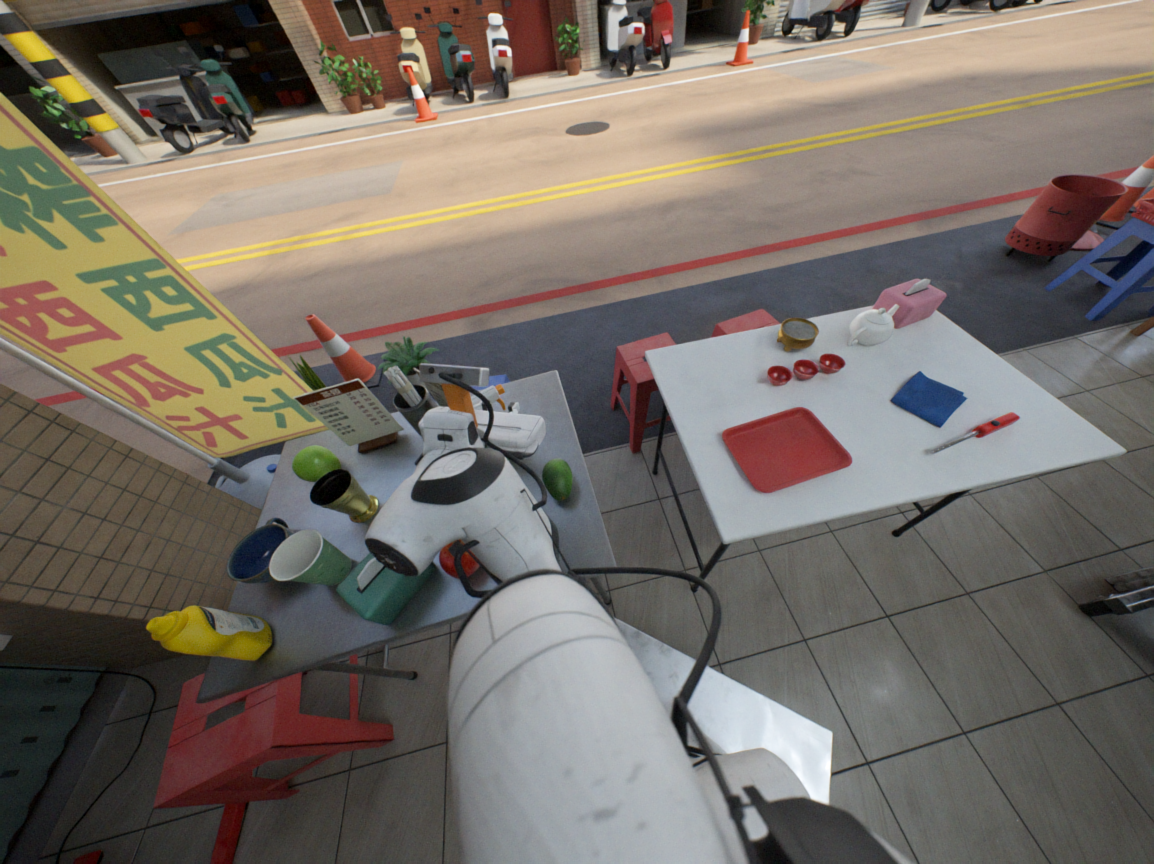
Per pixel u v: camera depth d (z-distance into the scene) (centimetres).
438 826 100.8
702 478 82.0
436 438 48.4
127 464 109.7
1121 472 143.2
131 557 105.5
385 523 38.6
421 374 48.5
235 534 137.1
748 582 131.6
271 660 67.3
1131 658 108.7
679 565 137.5
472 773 15.5
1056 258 231.4
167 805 78.3
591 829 12.6
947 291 221.6
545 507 81.2
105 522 101.7
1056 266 226.4
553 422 96.4
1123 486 139.9
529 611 20.5
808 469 80.6
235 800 92.1
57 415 97.2
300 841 101.5
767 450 84.6
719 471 82.6
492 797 14.3
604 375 205.0
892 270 240.3
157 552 111.9
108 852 103.9
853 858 14.6
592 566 72.3
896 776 98.3
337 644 67.9
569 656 18.0
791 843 14.7
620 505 155.0
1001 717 103.4
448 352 231.7
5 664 109.2
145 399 125.3
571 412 190.3
